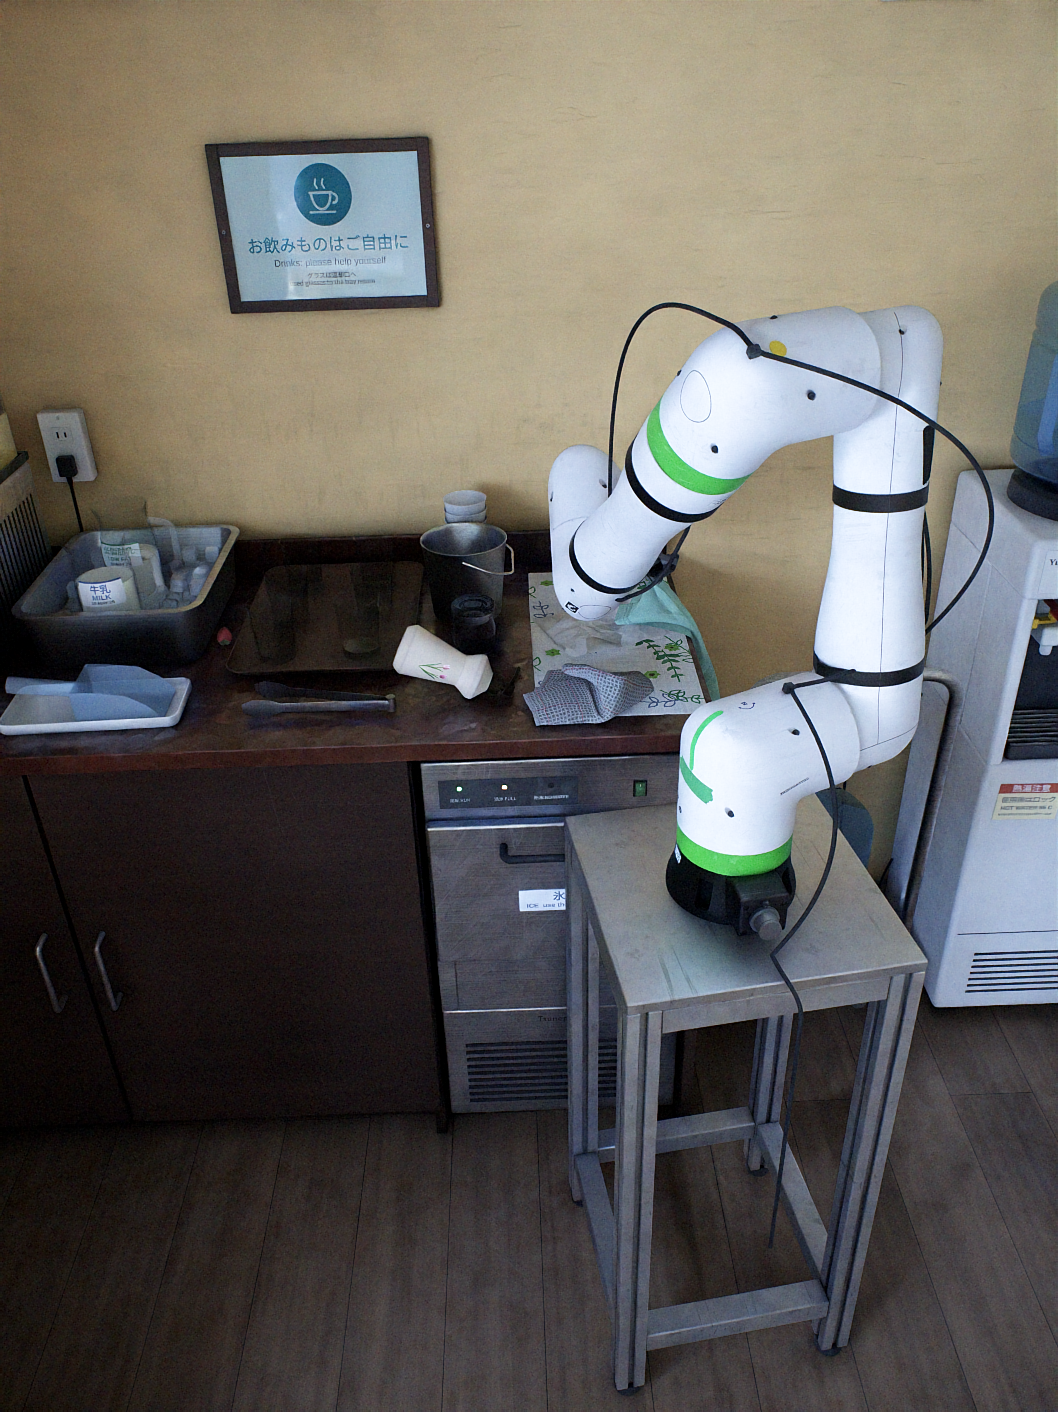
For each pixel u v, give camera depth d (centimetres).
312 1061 185.4
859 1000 125.5
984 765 188.7
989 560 183.7
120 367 185.9
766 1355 163.7
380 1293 173.4
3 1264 179.2
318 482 196.9
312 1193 188.7
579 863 140.2
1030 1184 186.6
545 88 166.6
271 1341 167.4
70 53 162.8
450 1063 189.3
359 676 167.9
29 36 161.6
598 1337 166.6
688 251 178.8
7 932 169.5
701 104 168.2
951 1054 210.5
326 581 196.2
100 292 179.8
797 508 201.5
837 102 168.5
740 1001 122.3
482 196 173.9
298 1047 183.6
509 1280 174.6
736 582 208.7
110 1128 201.2
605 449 195.1
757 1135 182.4
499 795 161.1
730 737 119.9
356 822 160.6
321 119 168.0
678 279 180.9
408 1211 185.4
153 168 170.8
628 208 175.3
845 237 178.3
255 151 168.5
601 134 169.9
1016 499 179.9
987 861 198.0
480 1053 188.1
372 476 196.5
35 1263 179.2
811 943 126.7
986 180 174.5
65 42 162.1
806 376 104.2
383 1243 180.6
